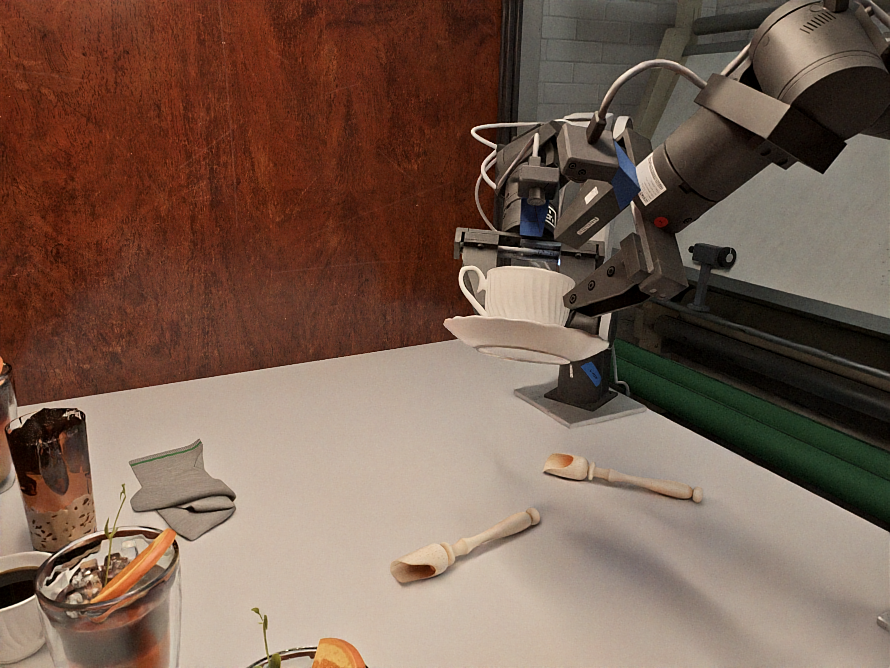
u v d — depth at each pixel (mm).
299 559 740
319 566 729
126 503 841
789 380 2439
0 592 603
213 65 1096
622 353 2395
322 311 1295
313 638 631
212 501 808
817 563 749
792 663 614
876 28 402
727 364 3083
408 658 610
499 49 1313
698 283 2265
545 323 601
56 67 1004
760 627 655
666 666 607
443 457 958
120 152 1070
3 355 1074
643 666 606
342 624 649
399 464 938
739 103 429
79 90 1024
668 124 2611
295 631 640
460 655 614
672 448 994
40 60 994
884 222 1860
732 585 711
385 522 807
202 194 1140
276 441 998
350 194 1257
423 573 715
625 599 687
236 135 1139
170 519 800
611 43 2727
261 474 909
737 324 2149
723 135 442
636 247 489
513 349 604
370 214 1285
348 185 1250
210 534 782
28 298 1068
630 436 1028
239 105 1129
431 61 1258
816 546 777
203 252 1167
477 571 724
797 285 2002
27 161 1019
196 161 1123
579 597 689
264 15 1110
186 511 809
